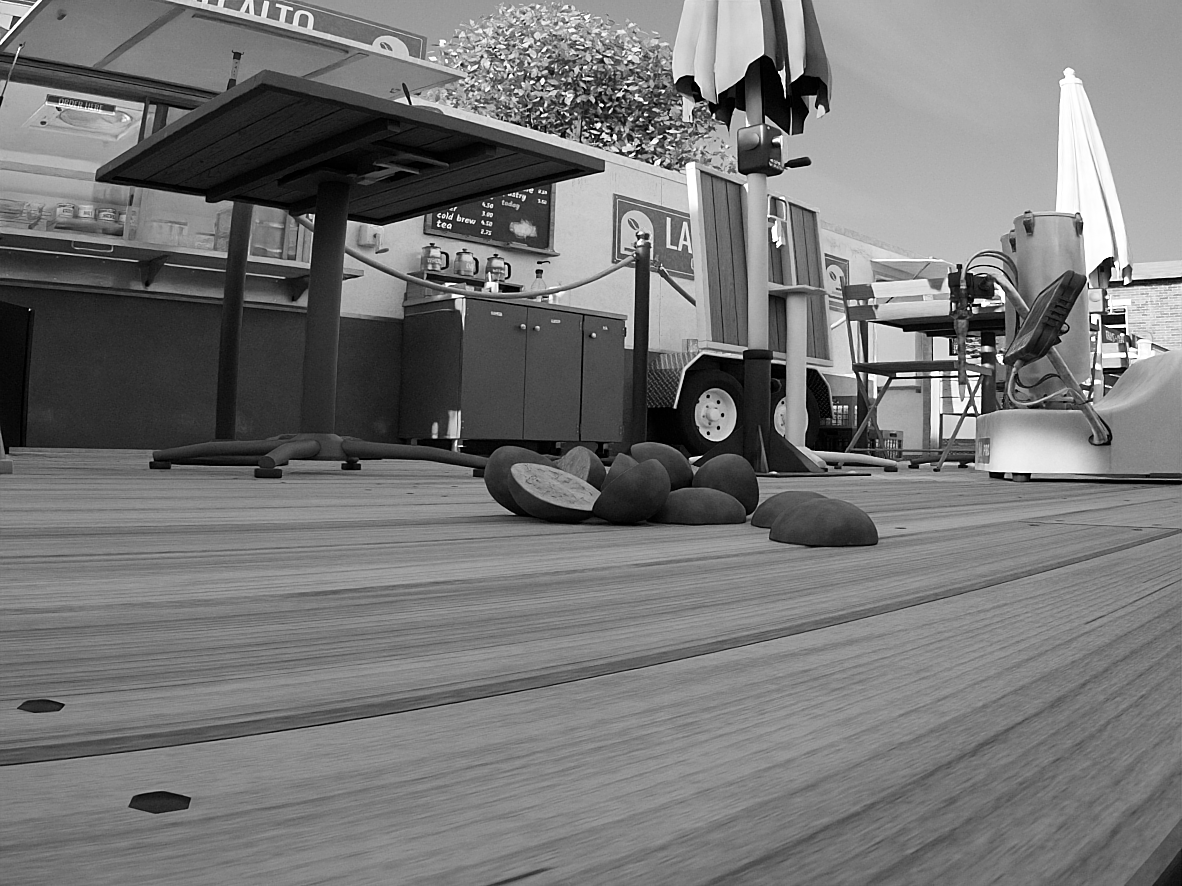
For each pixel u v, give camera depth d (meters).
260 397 4.112
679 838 0.128
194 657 0.234
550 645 0.270
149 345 3.762
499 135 1.631
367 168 1.697
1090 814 0.128
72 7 2.743
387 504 0.906
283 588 0.359
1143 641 0.260
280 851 0.117
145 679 0.207
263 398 4.121
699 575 0.432
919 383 8.440
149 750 0.156
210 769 0.149
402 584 0.383
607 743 0.176
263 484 1.265
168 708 0.185
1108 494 1.335
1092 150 4.382
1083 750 0.161
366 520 0.714
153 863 0.108
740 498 0.793
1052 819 0.127
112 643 0.243
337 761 0.159
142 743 0.164
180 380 3.859
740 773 0.158
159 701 0.190
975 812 0.133
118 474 1.448
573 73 12.412
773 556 0.514
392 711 0.201
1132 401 1.875
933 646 0.266
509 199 5.025
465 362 4.288
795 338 2.977
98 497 0.865
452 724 0.186
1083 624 0.293
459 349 4.293
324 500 0.941
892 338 8.549
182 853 0.113
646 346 3.267
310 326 1.776
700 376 5.672
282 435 3.358
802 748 0.172
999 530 0.688
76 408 3.556
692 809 0.140
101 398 3.627
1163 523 0.737
